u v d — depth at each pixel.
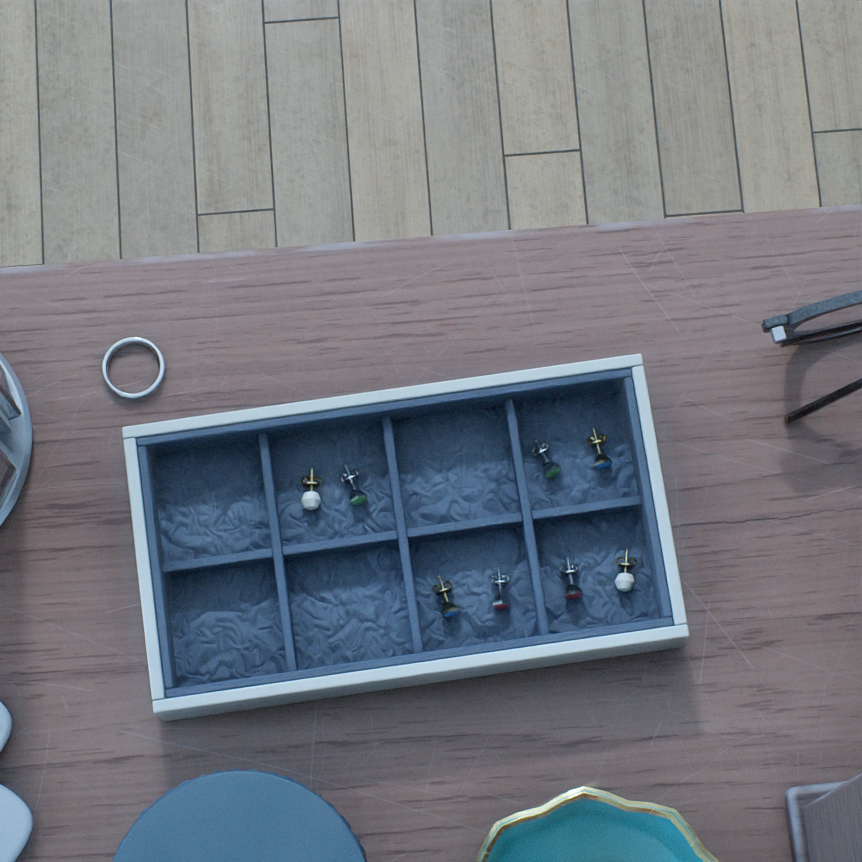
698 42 1.701
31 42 1.712
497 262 0.761
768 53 1.698
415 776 0.720
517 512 0.733
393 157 1.684
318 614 0.726
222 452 0.740
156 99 1.699
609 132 1.685
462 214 1.672
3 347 0.757
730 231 0.761
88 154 1.690
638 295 0.757
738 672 0.726
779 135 1.682
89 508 0.743
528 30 1.706
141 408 0.751
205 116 1.695
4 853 0.708
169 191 1.681
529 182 1.677
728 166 1.677
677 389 0.749
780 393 0.748
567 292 0.757
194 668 0.723
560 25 1.707
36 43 1.713
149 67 1.705
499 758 0.721
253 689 0.705
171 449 0.735
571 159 1.681
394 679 0.707
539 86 1.695
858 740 0.720
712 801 0.716
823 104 1.687
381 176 1.681
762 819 0.715
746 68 1.695
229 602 0.728
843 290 0.756
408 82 1.698
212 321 0.758
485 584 0.727
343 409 0.727
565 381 0.727
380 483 0.736
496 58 1.702
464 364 0.752
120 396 0.751
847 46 1.698
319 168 1.683
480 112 1.691
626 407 0.731
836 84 1.691
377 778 0.720
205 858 0.668
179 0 1.718
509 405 0.731
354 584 0.728
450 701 0.726
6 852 0.708
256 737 0.724
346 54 1.705
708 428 0.745
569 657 0.714
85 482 0.745
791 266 0.758
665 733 0.722
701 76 1.695
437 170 1.681
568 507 0.723
